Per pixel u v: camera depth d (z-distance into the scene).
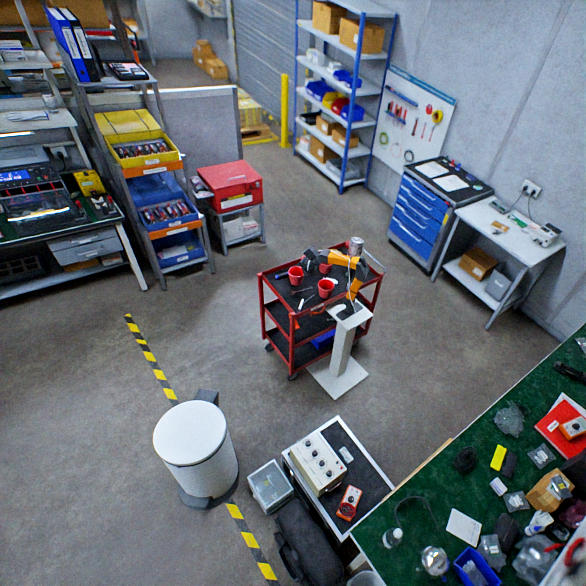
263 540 2.218
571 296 3.479
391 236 4.209
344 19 3.713
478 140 3.558
